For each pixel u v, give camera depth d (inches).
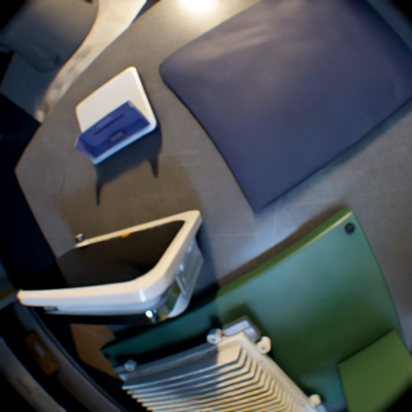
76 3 12.43
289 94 9.42
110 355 13.59
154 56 10.99
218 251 11.93
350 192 10.19
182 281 8.49
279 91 9.48
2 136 57.07
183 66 10.30
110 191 12.66
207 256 12.09
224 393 9.77
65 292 6.71
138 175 12.16
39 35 11.85
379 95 8.60
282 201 10.94
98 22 14.87
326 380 10.70
